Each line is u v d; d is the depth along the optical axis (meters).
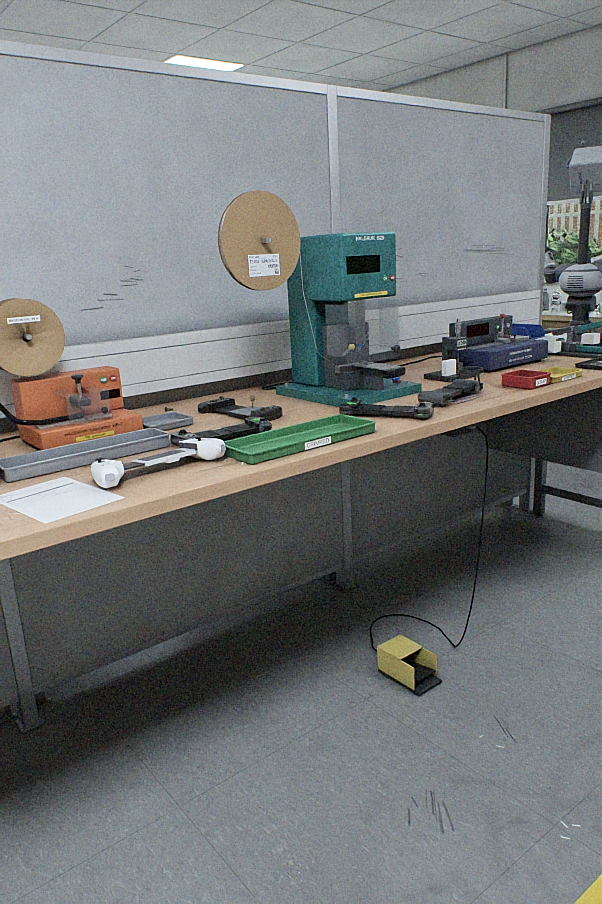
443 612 2.436
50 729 1.928
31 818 1.618
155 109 1.827
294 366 2.034
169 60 4.819
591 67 4.631
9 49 1.586
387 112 2.319
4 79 1.595
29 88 1.631
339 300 1.791
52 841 1.550
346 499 2.536
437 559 2.854
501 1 3.991
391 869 1.435
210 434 1.527
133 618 2.076
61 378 1.593
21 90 1.621
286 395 1.994
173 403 1.981
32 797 1.683
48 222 1.713
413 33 4.503
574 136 4.806
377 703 1.964
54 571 1.893
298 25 4.227
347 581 2.621
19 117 1.629
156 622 2.129
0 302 1.522
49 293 1.747
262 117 2.029
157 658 2.246
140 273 1.886
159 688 2.087
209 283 2.023
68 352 1.752
